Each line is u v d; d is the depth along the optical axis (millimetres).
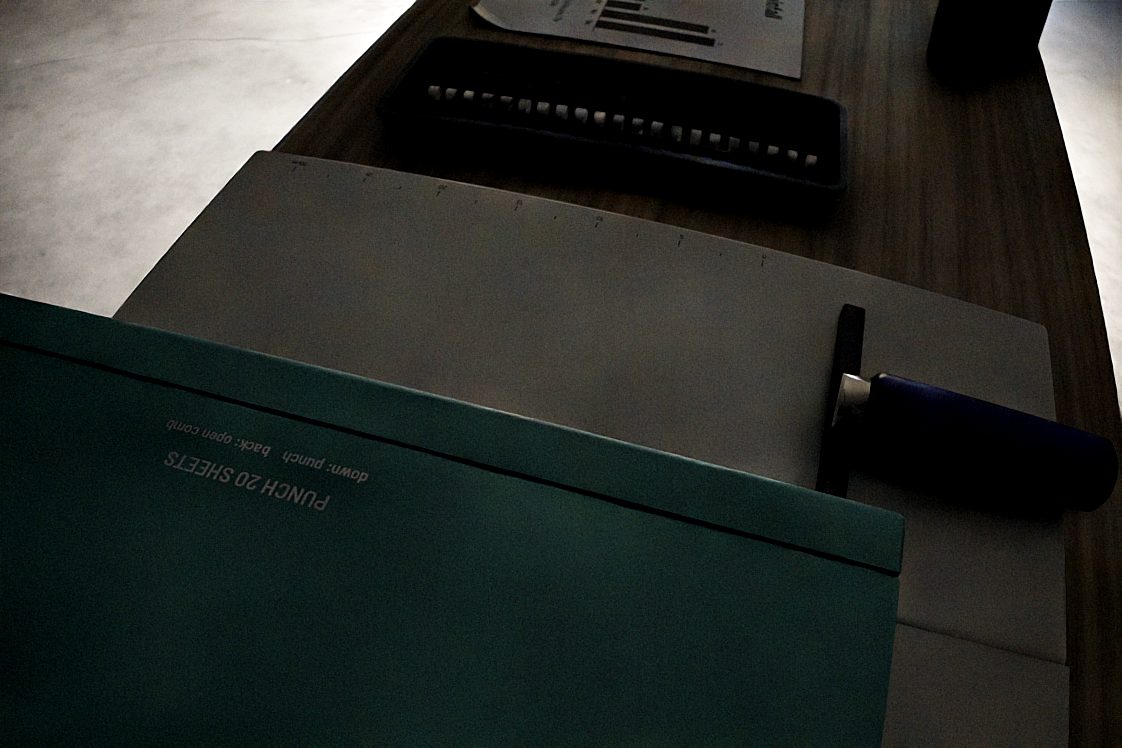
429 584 275
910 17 877
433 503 293
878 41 831
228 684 254
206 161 2239
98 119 2390
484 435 310
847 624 269
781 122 691
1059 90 2690
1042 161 716
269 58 2575
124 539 282
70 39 2728
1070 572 464
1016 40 786
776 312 485
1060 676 358
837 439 414
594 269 501
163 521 286
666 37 801
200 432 308
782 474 420
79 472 297
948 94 774
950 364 467
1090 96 2692
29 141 2336
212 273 496
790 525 291
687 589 276
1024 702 351
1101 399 544
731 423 437
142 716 247
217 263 501
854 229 635
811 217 641
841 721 251
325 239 513
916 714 349
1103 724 409
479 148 667
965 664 362
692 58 779
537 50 720
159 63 2582
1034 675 358
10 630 260
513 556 282
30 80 2563
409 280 493
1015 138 736
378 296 485
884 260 615
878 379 405
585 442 309
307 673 257
